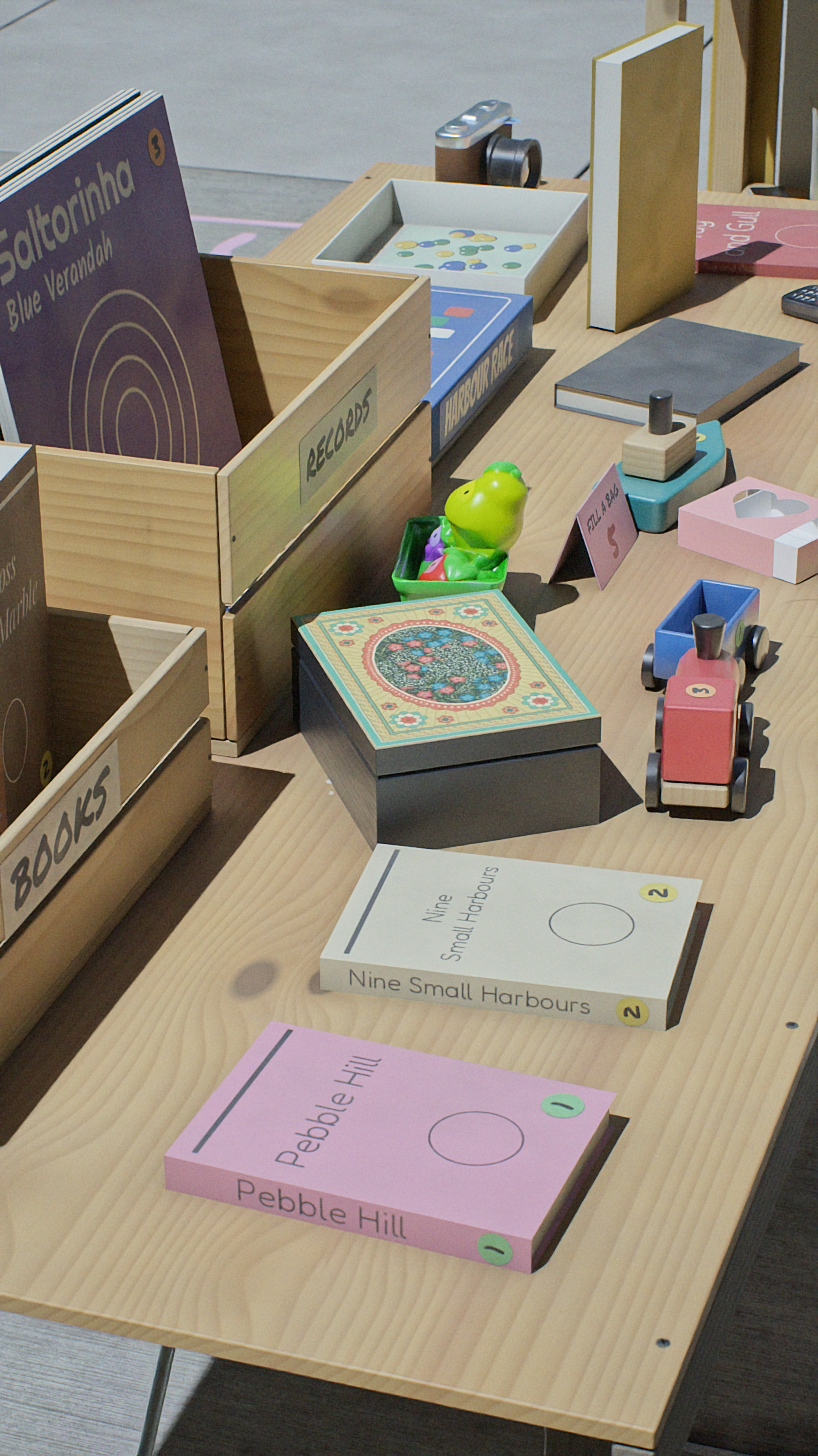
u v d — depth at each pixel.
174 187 2.092
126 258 2.019
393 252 2.749
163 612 1.850
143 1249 1.432
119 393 2.002
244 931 1.694
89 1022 1.610
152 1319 1.385
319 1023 1.608
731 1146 1.505
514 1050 1.584
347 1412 2.452
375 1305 1.393
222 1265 1.420
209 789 1.808
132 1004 1.626
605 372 2.435
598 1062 1.573
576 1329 1.376
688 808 1.820
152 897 1.728
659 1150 1.502
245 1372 2.498
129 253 2.023
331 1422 2.441
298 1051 1.548
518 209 2.810
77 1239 1.439
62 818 1.598
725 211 2.847
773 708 1.939
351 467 2.012
